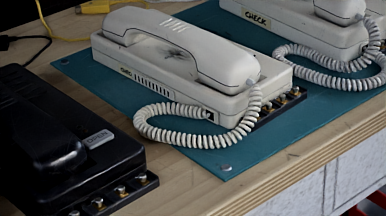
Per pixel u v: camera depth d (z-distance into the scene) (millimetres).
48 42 836
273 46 798
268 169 616
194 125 672
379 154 780
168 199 588
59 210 558
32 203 554
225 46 677
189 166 625
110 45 753
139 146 597
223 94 676
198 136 636
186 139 654
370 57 724
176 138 639
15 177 569
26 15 1180
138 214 574
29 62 791
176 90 698
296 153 634
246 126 635
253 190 598
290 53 774
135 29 731
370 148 762
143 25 723
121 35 745
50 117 590
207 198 587
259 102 643
